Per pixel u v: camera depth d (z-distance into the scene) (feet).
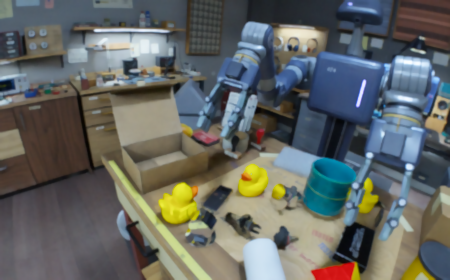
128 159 1.832
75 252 3.920
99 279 3.508
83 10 5.982
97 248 4.111
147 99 2.128
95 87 5.690
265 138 2.909
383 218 1.612
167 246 1.306
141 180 1.659
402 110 0.926
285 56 9.664
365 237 1.352
